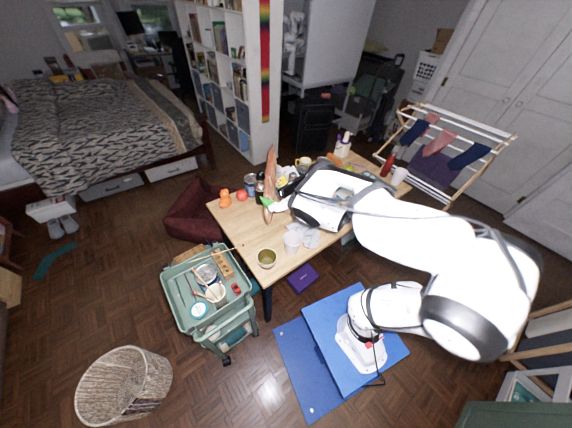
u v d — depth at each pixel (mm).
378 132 3263
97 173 1861
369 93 2950
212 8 1920
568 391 897
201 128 2099
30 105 1943
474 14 1880
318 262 1788
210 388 1182
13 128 1823
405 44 3133
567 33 1556
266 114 2291
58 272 1576
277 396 1178
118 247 1758
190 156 2333
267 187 803
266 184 804
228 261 969
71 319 1368
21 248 1689
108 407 1038
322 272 1727
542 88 1770
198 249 1372
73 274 1574
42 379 1153
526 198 2130
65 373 1179
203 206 1955
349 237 1661
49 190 1667
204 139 2256
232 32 1926
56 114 1864
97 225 1897
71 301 1443
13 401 1083
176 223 1696
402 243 320
